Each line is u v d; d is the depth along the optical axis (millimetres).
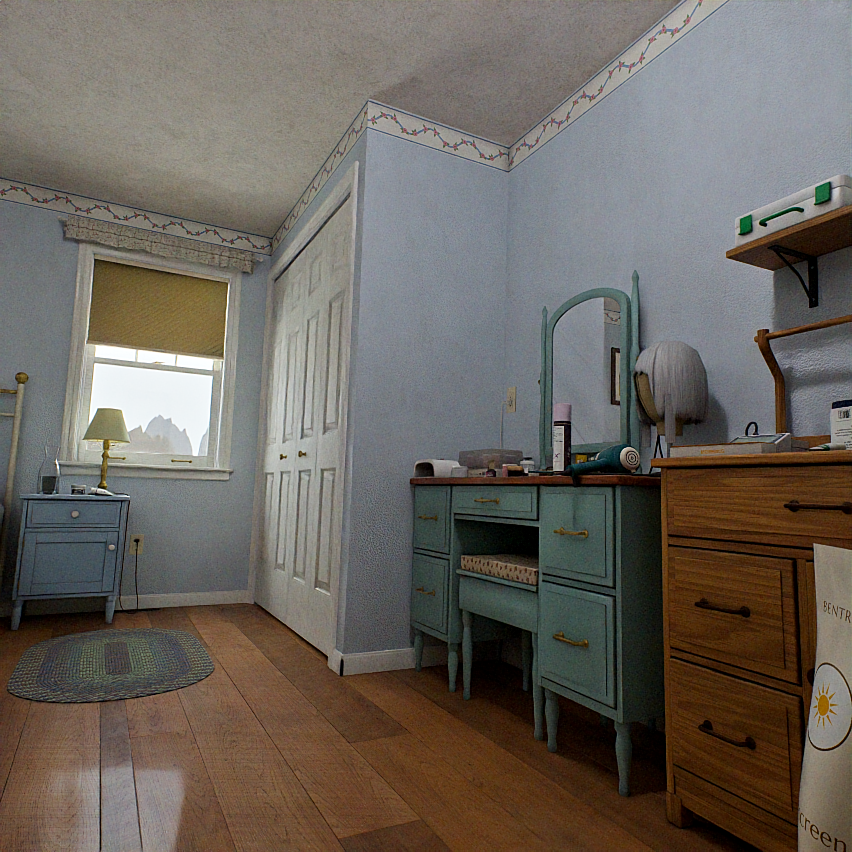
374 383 2611
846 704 227
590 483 1659
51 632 3039
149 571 3706
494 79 2567
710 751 1337
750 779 1256
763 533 1269
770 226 1583
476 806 1455
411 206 2764
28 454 3487
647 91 2258
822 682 246
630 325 2159
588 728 1970
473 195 2920
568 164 2620
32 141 3176
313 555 2930
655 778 1641
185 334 3920
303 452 3216
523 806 1463
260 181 3468
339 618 2520
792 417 1685
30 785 1515
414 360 2706
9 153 3302
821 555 265
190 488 3845
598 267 2403
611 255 2345
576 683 1665
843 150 1633
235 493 3963
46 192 3638
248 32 2361
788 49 1794
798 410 1672
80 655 2626
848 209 1417
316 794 1488
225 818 1375
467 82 2590
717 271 1929
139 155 3255
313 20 2289
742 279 1851
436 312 2776
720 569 1345
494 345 2903
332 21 2289
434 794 1505
